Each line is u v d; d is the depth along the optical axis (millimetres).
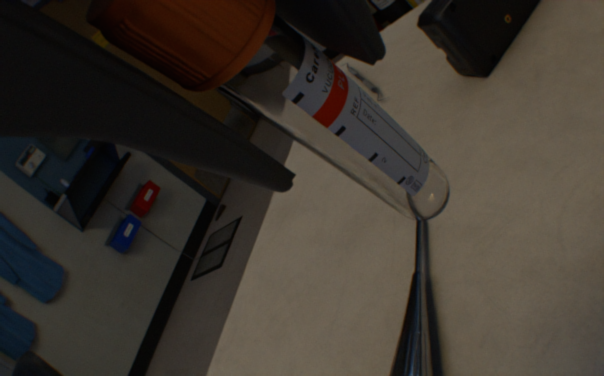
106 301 2648
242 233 2781
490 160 250
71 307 2479
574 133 206
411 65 406
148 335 2752
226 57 50
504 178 233
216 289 2578
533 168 219
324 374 251
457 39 284
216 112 3799
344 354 249
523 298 180
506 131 252
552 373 147
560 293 166
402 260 261
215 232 3147
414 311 209
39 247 2463
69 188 2433
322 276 314
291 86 59
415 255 242
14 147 2520
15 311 2200
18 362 1512
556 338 155
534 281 181
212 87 54
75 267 2585
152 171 3205
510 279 192
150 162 3218
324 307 291
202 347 2275
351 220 329
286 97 60
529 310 174
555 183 201
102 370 2463
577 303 156
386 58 463
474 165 259
